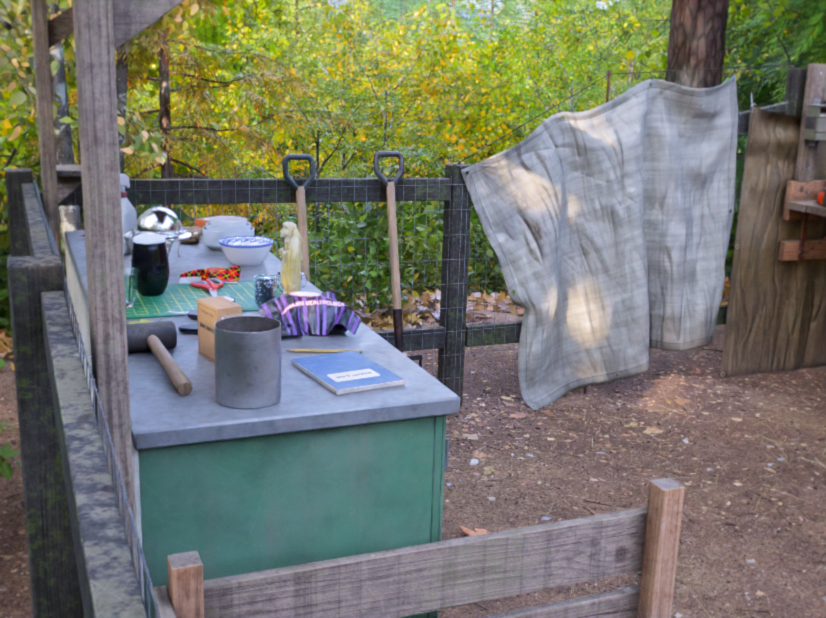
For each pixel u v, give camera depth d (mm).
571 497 3351
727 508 3303
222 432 1560
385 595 1630
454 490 3375
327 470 1668
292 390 1715
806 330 4827
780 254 4597
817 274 4767
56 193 3118
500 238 4064
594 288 4255
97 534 811
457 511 3220
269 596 1548
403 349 4037
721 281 4456
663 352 5092
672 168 4243
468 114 14856
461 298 4079
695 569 2896
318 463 1659
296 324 2041
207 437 1552
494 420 4049
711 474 3578
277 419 1590
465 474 3511
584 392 4412
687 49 5866
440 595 1672
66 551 1744
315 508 1677
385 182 3799
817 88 4420
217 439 1559
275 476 1635
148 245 2279
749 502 3356
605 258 4211
